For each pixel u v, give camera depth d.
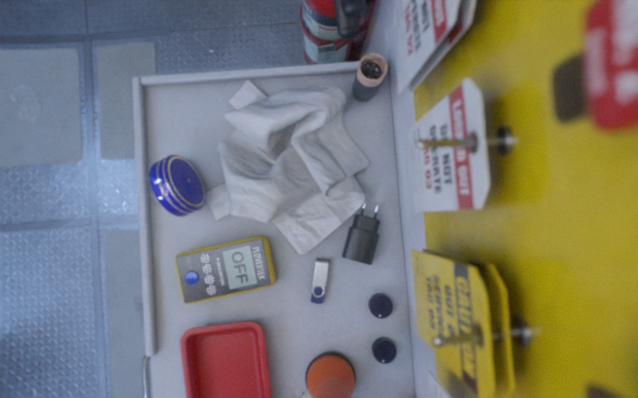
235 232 0.559
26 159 1.470
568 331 0.181
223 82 0.570
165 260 0.557
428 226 0.390
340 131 0.562
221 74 0.554
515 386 0.235
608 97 0.104
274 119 0.496
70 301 1.445
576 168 0.168
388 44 0.566
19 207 1.463
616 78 0.101
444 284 0.272
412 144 0.351
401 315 0.553
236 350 0.547
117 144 1.472
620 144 0.144
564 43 0.170
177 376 0.549
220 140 0.566
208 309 0.554
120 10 1.499
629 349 0.149
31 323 1.442
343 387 0.465
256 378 0.545
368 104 0.568
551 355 0.196
